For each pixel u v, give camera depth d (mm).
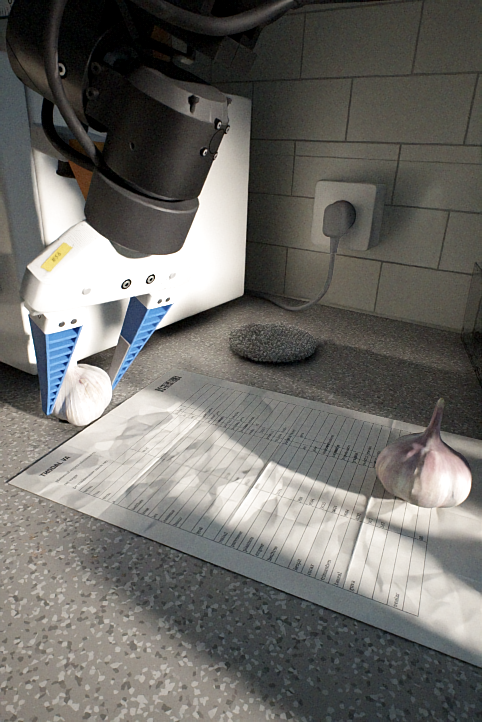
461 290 620
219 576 254
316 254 714
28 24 235
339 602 241
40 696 195
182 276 351
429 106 571
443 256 619
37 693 196
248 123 603
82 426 385
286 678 206
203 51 217
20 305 404
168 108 227
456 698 201
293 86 650
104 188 257
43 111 282
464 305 625
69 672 205
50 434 373
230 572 257
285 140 681
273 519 295
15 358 437
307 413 416
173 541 275
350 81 609
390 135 605
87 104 246
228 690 201
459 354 559
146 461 344
